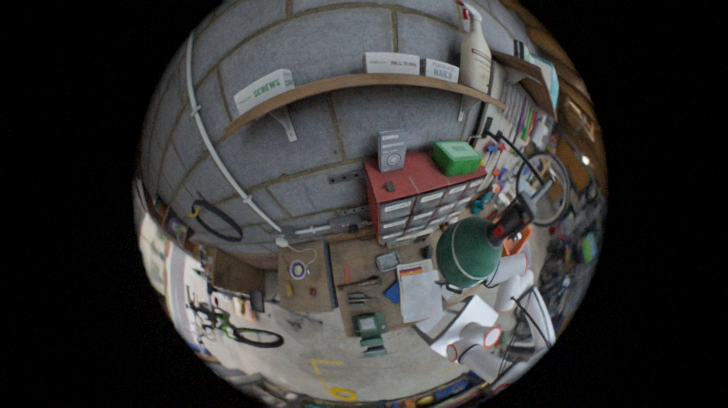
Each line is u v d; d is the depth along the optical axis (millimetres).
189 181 175
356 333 394
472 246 156
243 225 492
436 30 126
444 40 148
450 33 123
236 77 109
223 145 210
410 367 438
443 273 193
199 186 227
